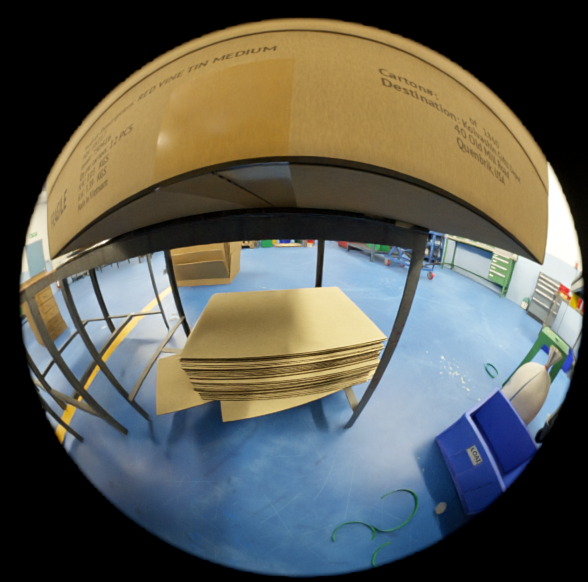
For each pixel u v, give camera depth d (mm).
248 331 448
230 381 378
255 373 382
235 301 610
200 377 361
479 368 592
